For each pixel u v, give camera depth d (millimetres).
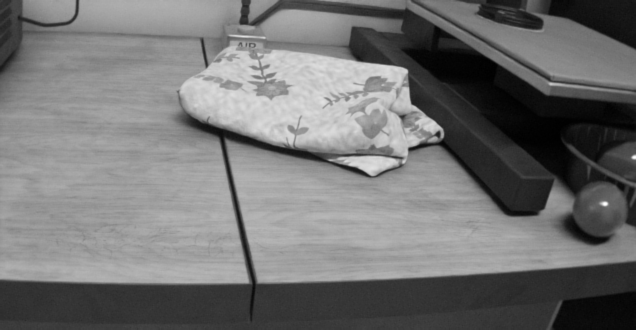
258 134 577
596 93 521
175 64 810
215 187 508
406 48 887
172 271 393
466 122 614
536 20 736
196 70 797
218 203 485
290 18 986
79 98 653
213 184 513
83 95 663
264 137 577
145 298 382
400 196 539
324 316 421
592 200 476
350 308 423
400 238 472
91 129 582
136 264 394
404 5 1017
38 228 412
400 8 1018
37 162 503
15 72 708
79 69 745
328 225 476
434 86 719
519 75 552
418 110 697
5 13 662
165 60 822
